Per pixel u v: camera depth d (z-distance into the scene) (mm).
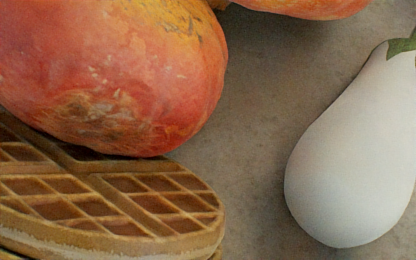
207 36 616
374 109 646
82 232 513
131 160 634
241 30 739
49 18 554
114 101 571
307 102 720
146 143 604
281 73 728
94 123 580
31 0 557
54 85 562
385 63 682
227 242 673
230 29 739
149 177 619
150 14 584
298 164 631
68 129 586
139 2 586
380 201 618
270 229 680
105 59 559
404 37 749
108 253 516
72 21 555
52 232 509
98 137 592
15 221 509
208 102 618
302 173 626
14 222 509
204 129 705
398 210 631
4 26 560
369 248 680
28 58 556
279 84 724
